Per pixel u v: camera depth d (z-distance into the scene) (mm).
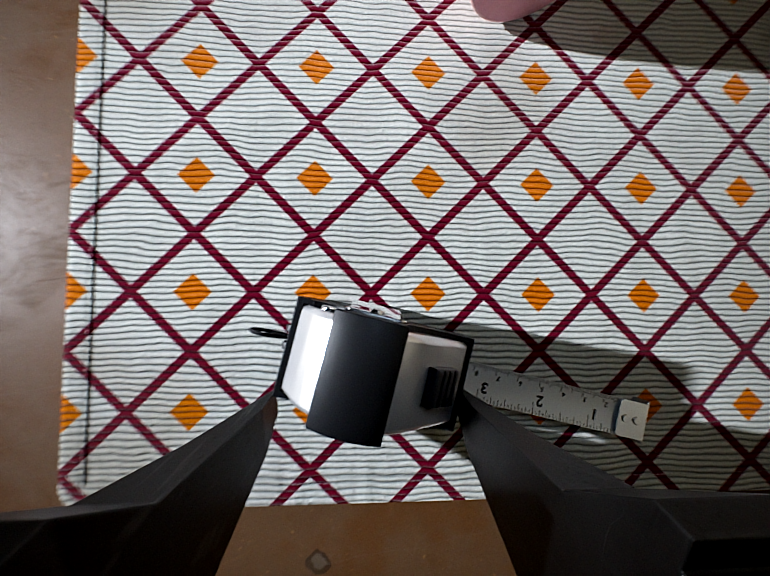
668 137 152
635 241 149
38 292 134
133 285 134
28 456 131
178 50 139
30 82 137
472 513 142
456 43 147
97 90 136
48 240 135
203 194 137
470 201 144
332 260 140
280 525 136
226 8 141
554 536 68
